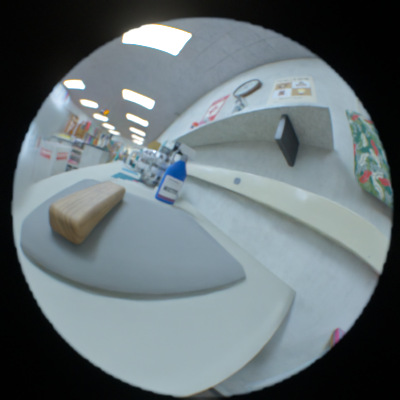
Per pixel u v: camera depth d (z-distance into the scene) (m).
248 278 0.199
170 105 2.468
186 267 0.144
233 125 0.433
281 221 0.309
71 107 1.749
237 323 0.088
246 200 0.435
